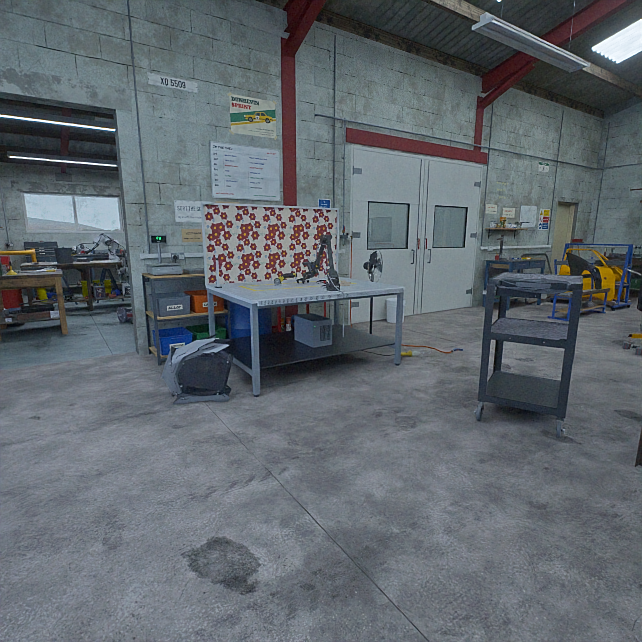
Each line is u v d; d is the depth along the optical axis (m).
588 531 1.906
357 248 6.122
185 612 1.492
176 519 1.980
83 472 2.370
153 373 4.066
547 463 2.474
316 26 5.148
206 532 1.894
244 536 1.869
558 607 1.516
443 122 6.646
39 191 9.155
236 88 4.740
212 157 4.712
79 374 4.032
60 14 3.754
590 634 1.413
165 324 4.764
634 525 1.946
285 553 1.770
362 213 6.059
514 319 3.404
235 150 4.844
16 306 7.109
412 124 6.293
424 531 1.903
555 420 3.051
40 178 9.127
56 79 3.817
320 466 2.437
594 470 2.402
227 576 1.650
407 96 6.143
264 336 4.587
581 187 9.394
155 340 4.554
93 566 1.698
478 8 5.495
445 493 2.184
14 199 8.940
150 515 2.008
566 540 1.849
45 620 1.460
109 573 1.663
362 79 5.656
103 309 7.545
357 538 1.859
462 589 1.592
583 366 4.315
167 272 4.261
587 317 6.909
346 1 5.116
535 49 4.234
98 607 1.511
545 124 8.197
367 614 1.486
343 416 3.110
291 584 1.613
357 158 5.838
